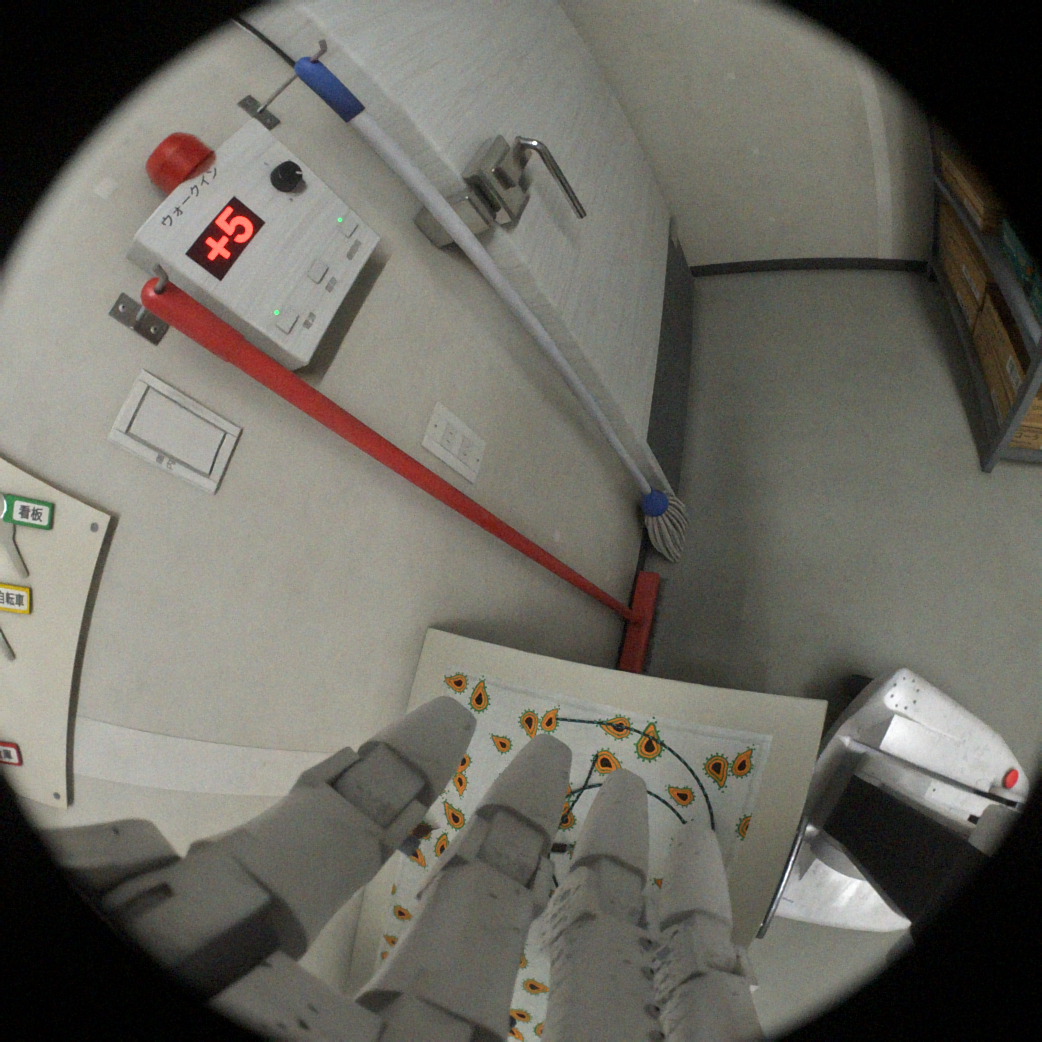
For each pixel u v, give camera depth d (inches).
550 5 25.66
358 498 20.47
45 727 7.98
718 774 14.95
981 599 31.89
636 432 41.21
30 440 8.32
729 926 2.12
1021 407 24.27
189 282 11.43
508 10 20.57
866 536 41.97
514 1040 12.25
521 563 32.23
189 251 10.91
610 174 36.11
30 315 7.37
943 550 36.26
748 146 41.45
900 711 24.04
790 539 46.71
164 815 11.63
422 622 24.32
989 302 28.07
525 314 23.75
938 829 11.16
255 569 16.18
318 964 16.11
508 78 21.76
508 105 22.10
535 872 2.06
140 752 11.36
